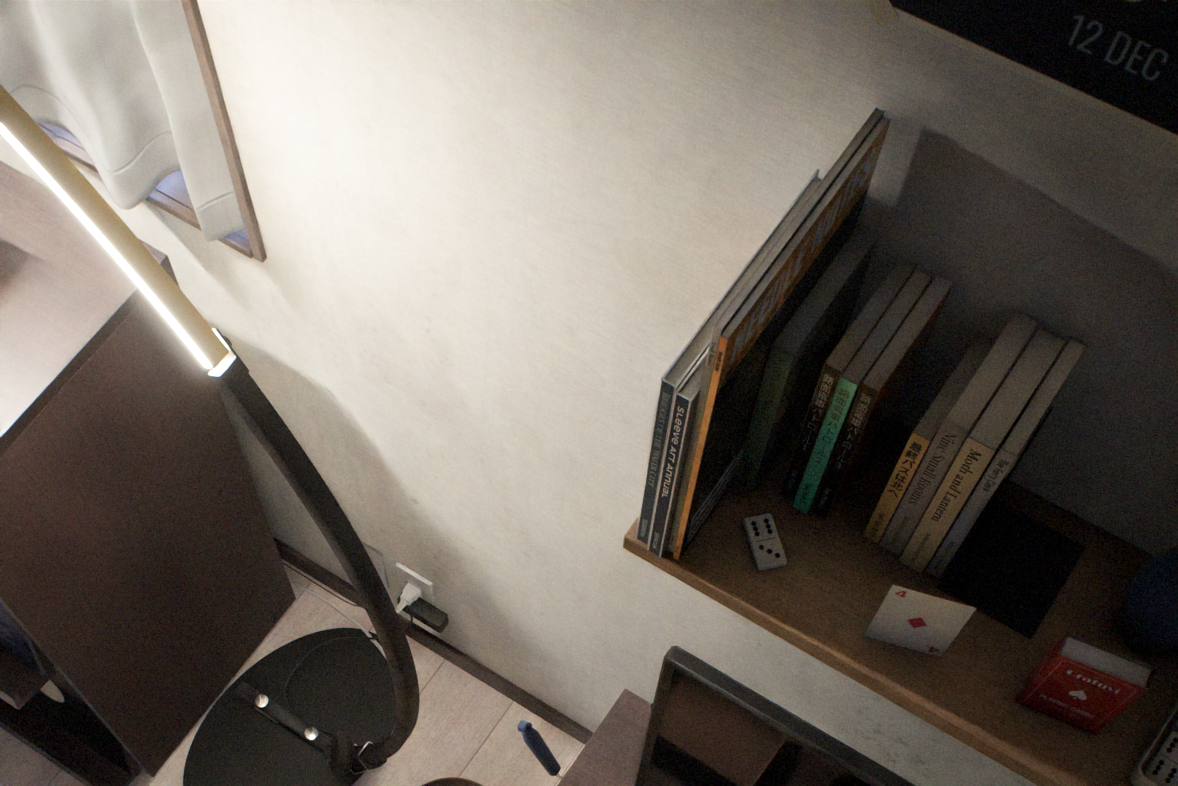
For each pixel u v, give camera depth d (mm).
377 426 1714
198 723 2289
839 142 907
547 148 1085
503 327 1345
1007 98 805
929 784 1633
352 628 2332
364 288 1444
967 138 845
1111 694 950
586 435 1425
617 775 1792
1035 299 919
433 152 1177
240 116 1309
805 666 1568
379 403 1655
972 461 914
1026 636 1038
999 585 1053
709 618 1611
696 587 1077
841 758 1287
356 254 1395
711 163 992
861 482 1089
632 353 1251
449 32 1040
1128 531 1056
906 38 812
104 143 1422
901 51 821
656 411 908
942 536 1003
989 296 941
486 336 1378
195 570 1986
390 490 1862
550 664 2059
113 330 1512
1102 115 778
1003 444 894
